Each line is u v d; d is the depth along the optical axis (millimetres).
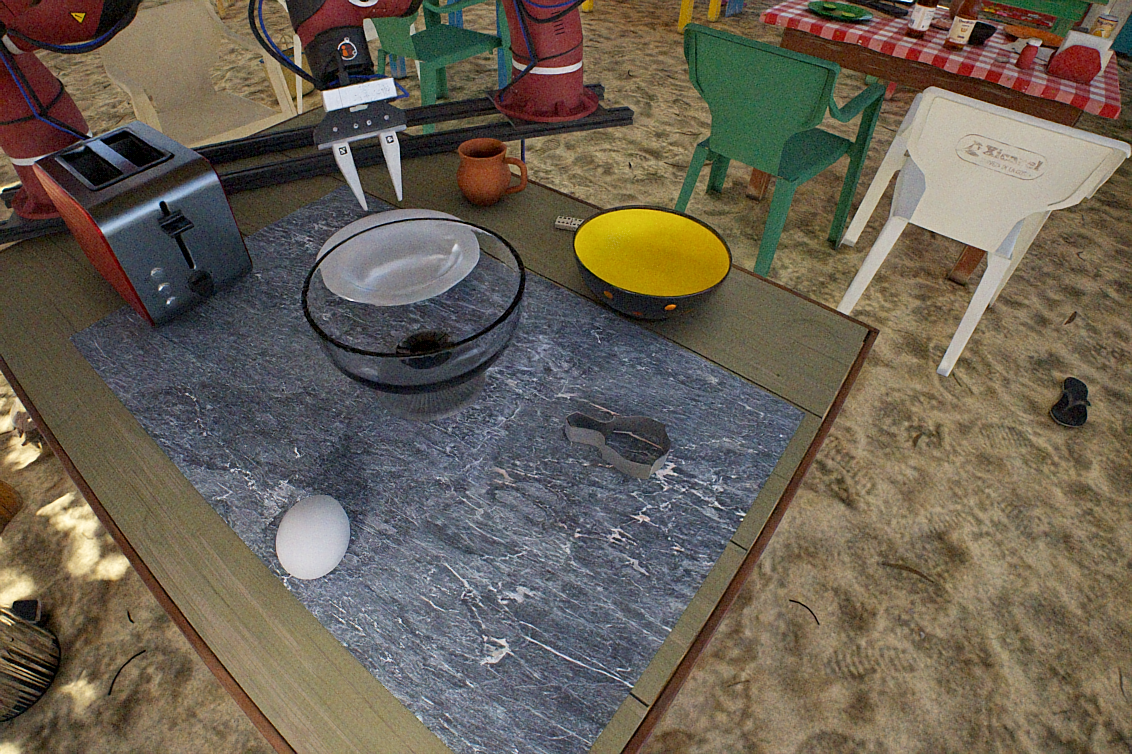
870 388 1668
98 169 773
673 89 3253
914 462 1485
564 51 1017
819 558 1307
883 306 1935
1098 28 1684
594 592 506
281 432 624
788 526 1366
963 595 1227
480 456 605
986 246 1462
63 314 764
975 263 1945
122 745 1020
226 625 480
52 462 1459
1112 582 1234
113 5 706
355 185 759
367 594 503
